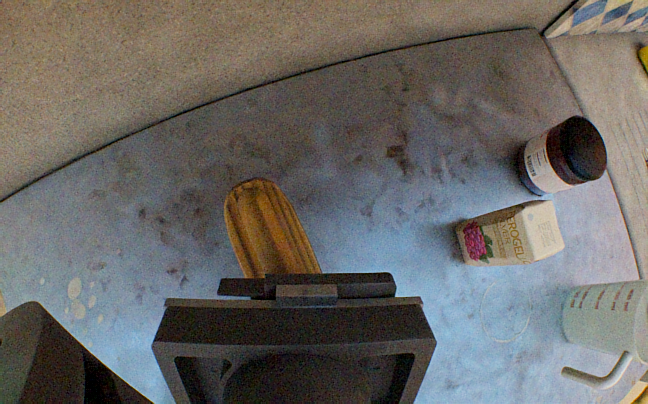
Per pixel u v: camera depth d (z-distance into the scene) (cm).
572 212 34.1
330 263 29.3
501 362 30.3
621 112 41.2
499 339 30.6
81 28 15.1
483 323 30.6
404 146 31.9
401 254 30.4
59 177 26.7
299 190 29.9
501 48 36.0
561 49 40.7
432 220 31.3
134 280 26.7
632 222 38.2
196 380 12.9
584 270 33.3
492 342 30.4
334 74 32.0
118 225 27.1
